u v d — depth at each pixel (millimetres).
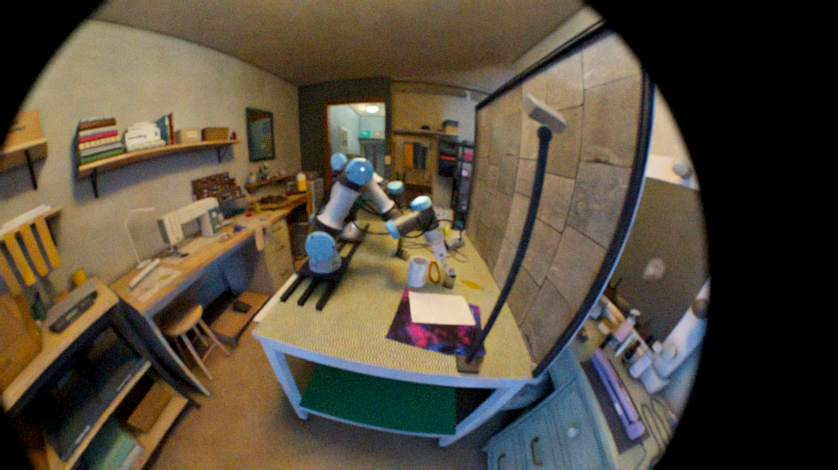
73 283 455
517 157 516
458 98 2173
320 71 1748
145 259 974
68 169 320
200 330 1468
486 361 429
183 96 846
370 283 754
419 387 866
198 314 993
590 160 186
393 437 835
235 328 1388
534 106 133
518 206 556
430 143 2749
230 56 1012
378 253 967
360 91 2111
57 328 241
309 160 2854
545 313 379
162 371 690
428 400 800
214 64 924
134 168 737
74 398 298
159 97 676
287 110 2180
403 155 2994
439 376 424
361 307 642
